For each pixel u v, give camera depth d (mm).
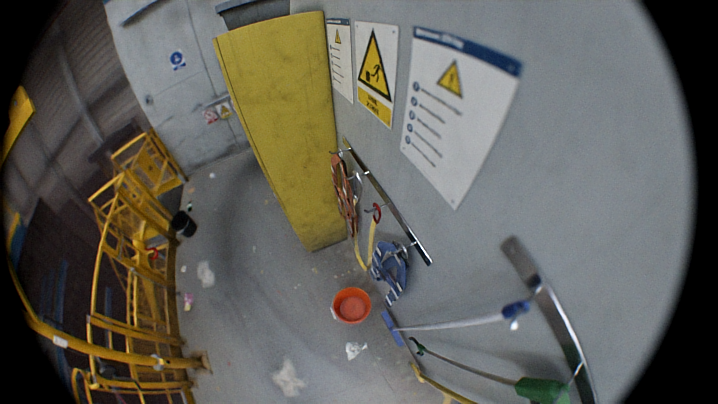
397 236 714
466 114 260
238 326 1388
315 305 1556
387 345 1299
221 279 1684
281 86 717
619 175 68
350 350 1274
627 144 52
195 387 864
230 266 1784
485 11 144
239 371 1097
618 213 72
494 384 289
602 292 81
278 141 897
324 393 1032
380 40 368
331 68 716
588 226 114
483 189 281
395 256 653
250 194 2410
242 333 1348
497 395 267
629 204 57
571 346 103
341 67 624
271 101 744
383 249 707
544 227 181
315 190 1253
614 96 52
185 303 1433
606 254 85
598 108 76
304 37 605
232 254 1874
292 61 659
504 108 194
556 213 160
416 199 503
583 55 67
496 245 279
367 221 1042
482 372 277
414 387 1020
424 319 706
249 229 2076
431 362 773
